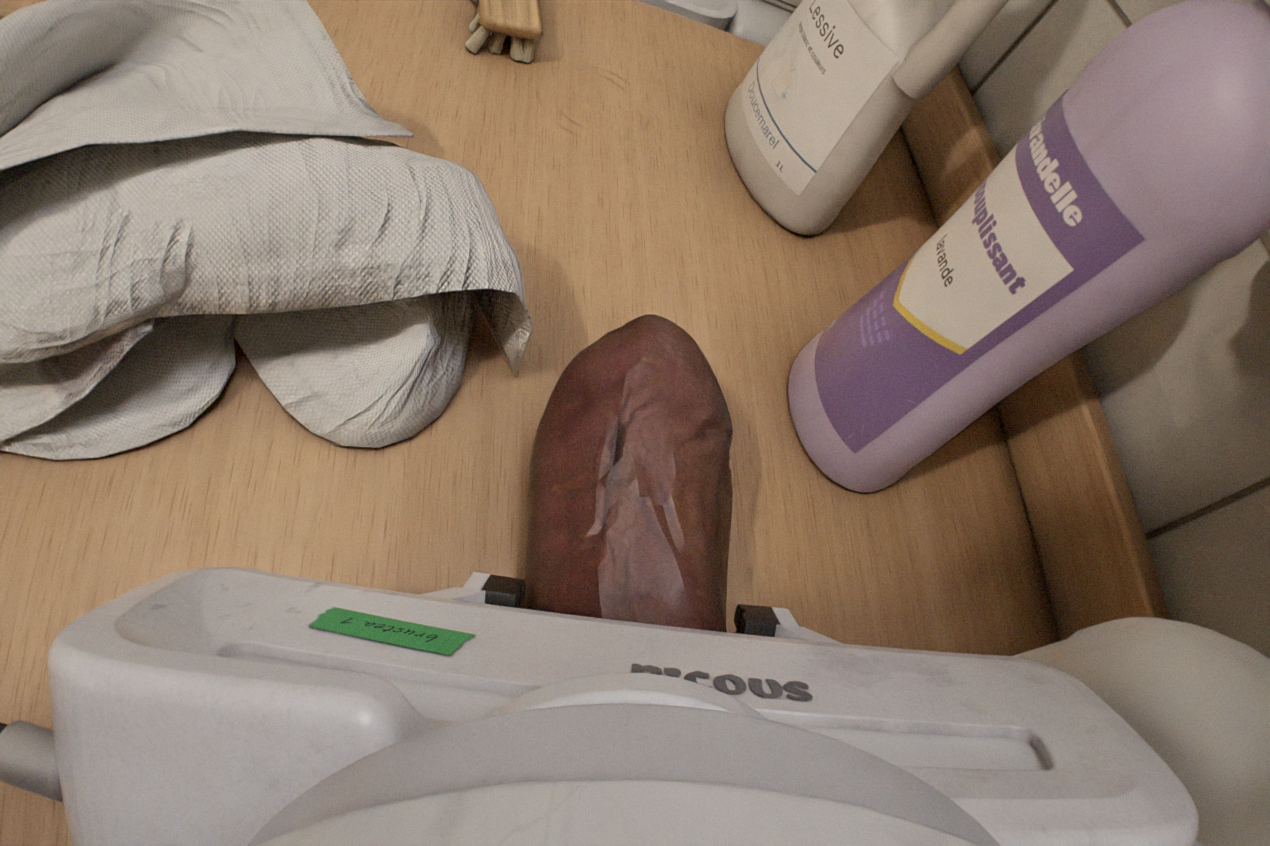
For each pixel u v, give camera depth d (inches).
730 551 10.87
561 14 15.56
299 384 9.22
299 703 3.50
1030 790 4.05
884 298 10.80
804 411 12.11
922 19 11.61
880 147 13.26
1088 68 7.76
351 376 9.31
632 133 14.48
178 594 5.13
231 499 8.49
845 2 12.06
